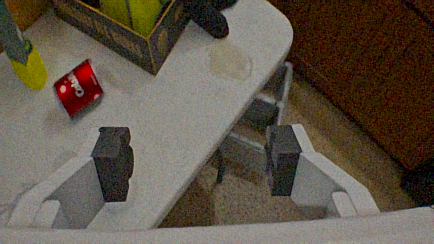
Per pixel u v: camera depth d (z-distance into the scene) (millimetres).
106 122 513
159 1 535
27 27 589
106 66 565
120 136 91
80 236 52
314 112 1441
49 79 541
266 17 660
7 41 426
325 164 85
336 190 79
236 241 53
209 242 53
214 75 578
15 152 471
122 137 92
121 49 555
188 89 558
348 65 1153
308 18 1169
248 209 1206
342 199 73
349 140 1390
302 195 93
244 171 1276
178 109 537
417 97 982
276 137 95
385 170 1337
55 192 70
